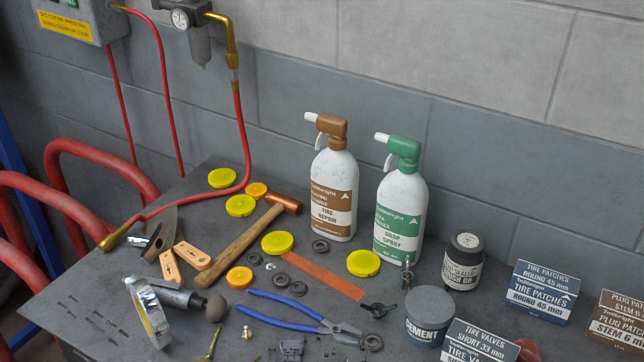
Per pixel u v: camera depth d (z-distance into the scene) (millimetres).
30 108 1860
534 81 954
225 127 1418
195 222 1270
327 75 1168
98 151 1553
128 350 1009
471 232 1087
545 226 1097
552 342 1020
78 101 1693
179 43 1340
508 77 973
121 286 1125
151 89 1486
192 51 1214
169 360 993
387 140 1031
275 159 1387
